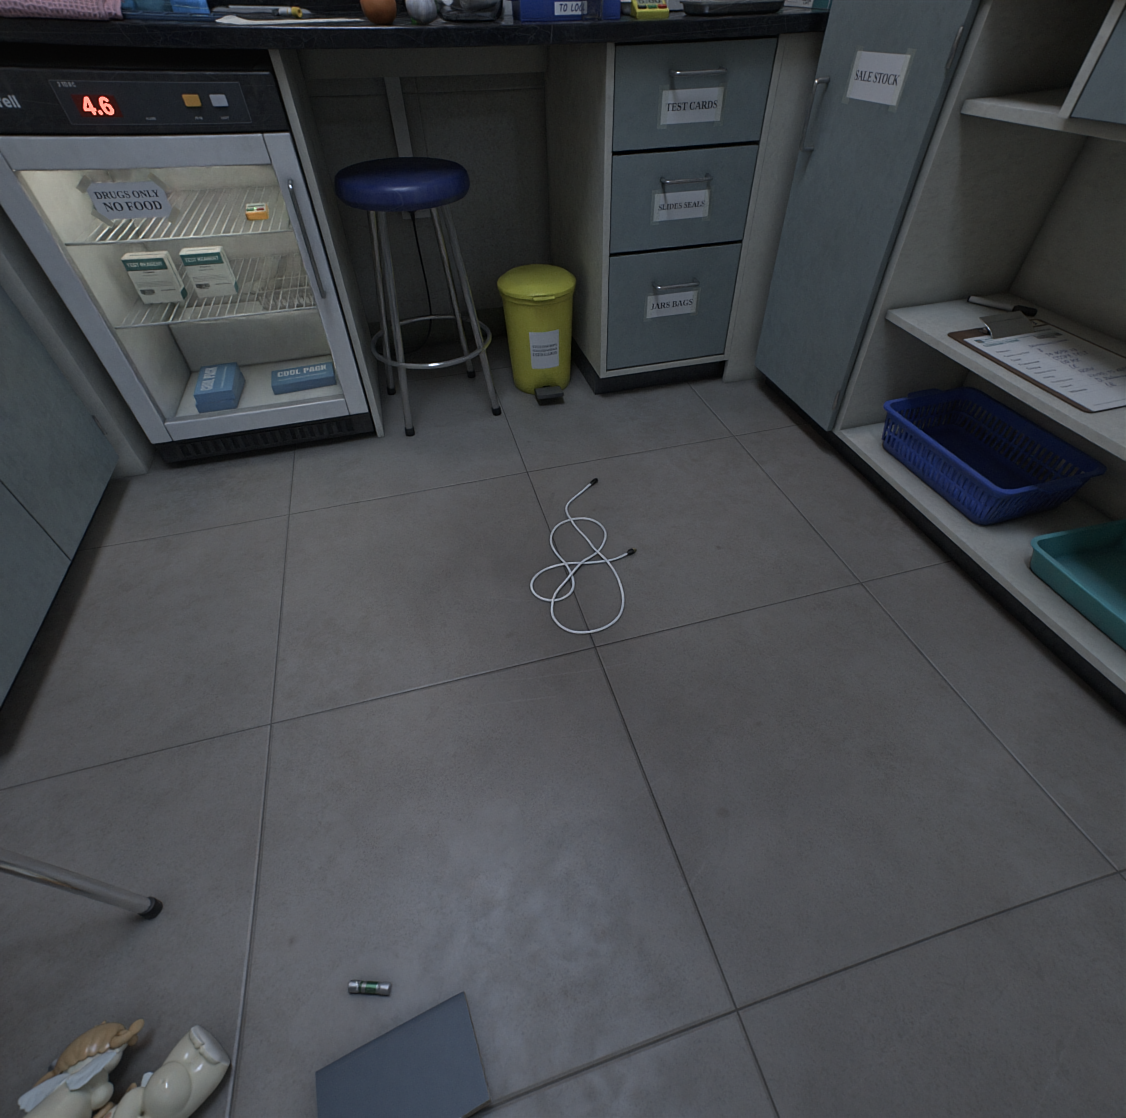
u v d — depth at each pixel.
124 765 0.997
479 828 0.919
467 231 1.932
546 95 1.736
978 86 1.073
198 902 0.848
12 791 0.969
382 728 1.043
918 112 1.123
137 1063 0.729
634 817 0.930
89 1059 0.694
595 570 1.319
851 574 1.305
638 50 1.283
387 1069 0.701
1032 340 1.201
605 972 0.784
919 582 1.286
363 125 1.683
